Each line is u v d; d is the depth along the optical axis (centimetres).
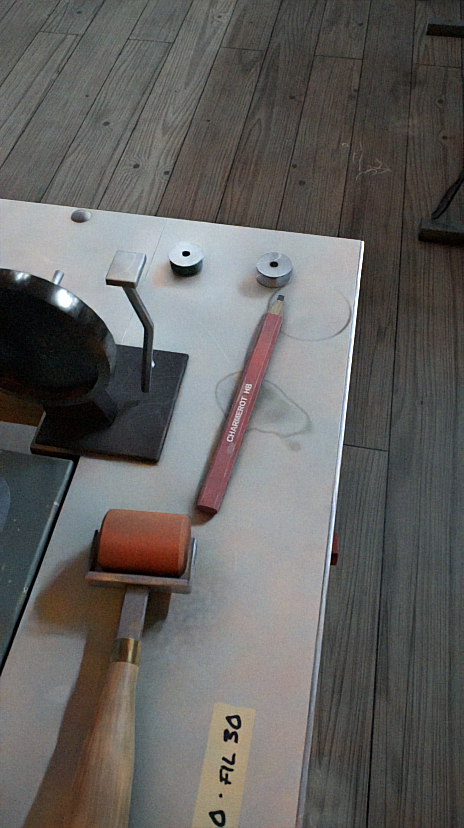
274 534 38.2
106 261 51.2
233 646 34.7
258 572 36.9
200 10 245.5
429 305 160.5
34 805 30.7
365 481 133.3
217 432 42.2
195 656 34.4
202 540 38.0
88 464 40.9
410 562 123.6
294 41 232.2
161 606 35.9
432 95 212.3
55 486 40.1
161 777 31.3
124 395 43.4
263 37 233.9
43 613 35.7
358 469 134.9
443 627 116.8
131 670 32.1
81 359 35.1
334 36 234.0
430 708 109.3
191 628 35.2
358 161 193.0
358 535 126.7
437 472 134.4
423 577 122.0
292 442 41.7
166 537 34.6
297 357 45.6
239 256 51.4
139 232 53.0
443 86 215.3
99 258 51.4
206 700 33.2
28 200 184.0
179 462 41.0
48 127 203.8
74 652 34.5
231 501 39.4
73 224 53.6
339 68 221.9
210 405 43.4
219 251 51.7
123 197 184.5
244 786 31.0
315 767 104.5
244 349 46.1
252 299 48.8
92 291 49.3
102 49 230.0
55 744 32.1
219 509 39.1
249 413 42.3
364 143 198.0
